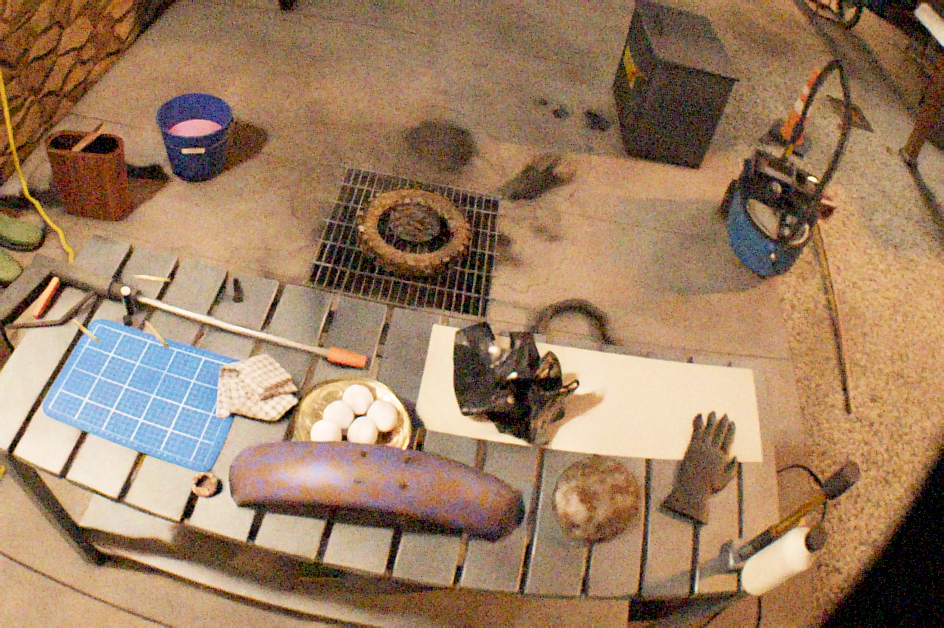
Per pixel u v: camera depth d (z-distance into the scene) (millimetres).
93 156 2221
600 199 2560
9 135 2388
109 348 1070
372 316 1150
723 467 830
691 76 2484
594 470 835
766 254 2021
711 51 2581
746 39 3905
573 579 727
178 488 872
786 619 1020
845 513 1247
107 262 1231
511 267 2270
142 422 958
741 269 2208
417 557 785
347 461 811
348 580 1216
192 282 1203
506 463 905
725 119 3071
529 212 2498
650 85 2585
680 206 2520
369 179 2641
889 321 1864
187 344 1091
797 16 4409
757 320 1991
